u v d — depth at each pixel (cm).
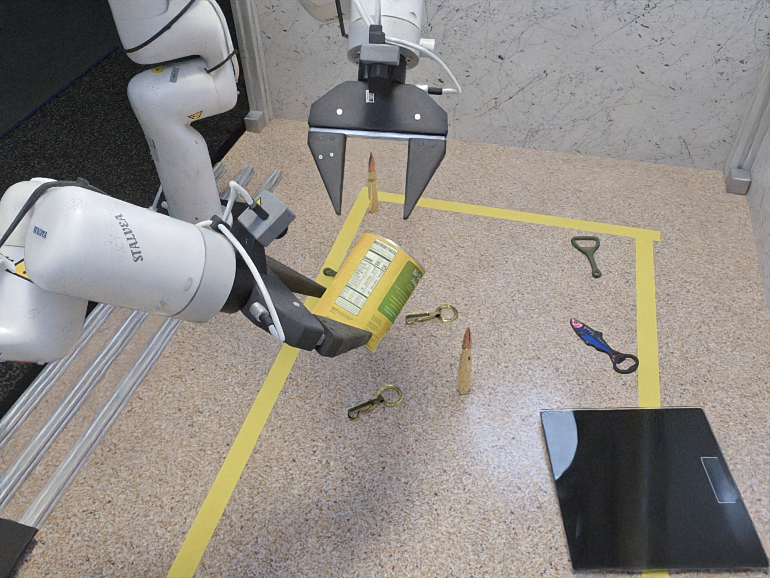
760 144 131.6
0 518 84.7
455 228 129.8
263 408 99.4
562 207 133.8
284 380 103.2
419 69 144.8
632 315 111.5
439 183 141.1
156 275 46.9
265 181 139.7
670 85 132.5
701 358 104.3
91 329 110.4
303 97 157.6
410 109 67.6
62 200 43.6
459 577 80.4
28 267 44.5
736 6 119.9
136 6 96.0
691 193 136.1
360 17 66.7
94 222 43.4
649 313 111.7
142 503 88.6
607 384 101.1
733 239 125.1
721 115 133.7
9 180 287.9
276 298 54.6
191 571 81.8
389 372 103.9
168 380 103.9
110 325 113.0
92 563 82.8
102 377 104.7
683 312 111.7
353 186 141.1
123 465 93.0
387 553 82.8
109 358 105.6
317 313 64.8
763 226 121.1
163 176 115.9
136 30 98.2
